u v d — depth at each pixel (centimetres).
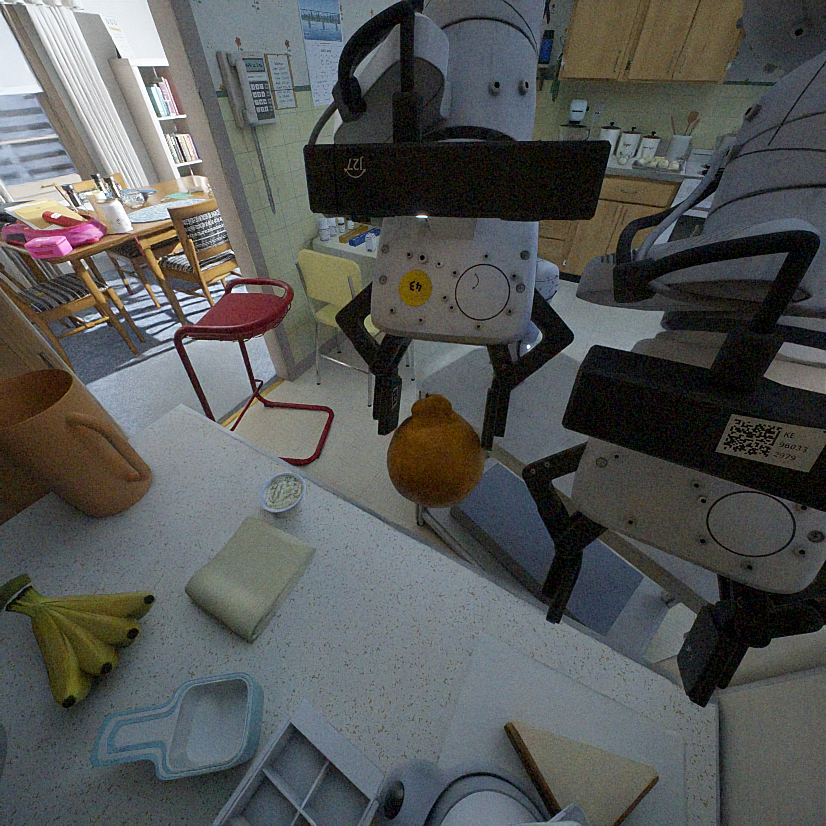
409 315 21.5
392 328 22.0
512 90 17.9
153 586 49.4
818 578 15.8
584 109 258.1
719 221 15.2
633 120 273.0
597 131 287.8
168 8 110.7
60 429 45.3
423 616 46.6
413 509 158.7
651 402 11.2
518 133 18.6
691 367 12.3
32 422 42.6
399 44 14.3
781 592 14.8
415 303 21.2
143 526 55.9
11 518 56.9
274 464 64.6
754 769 33.1
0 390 47.7
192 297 305.5
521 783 34.3
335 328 230.8
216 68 127.1
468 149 13.5
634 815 33.8
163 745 33.9
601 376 11.7
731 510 15.1
